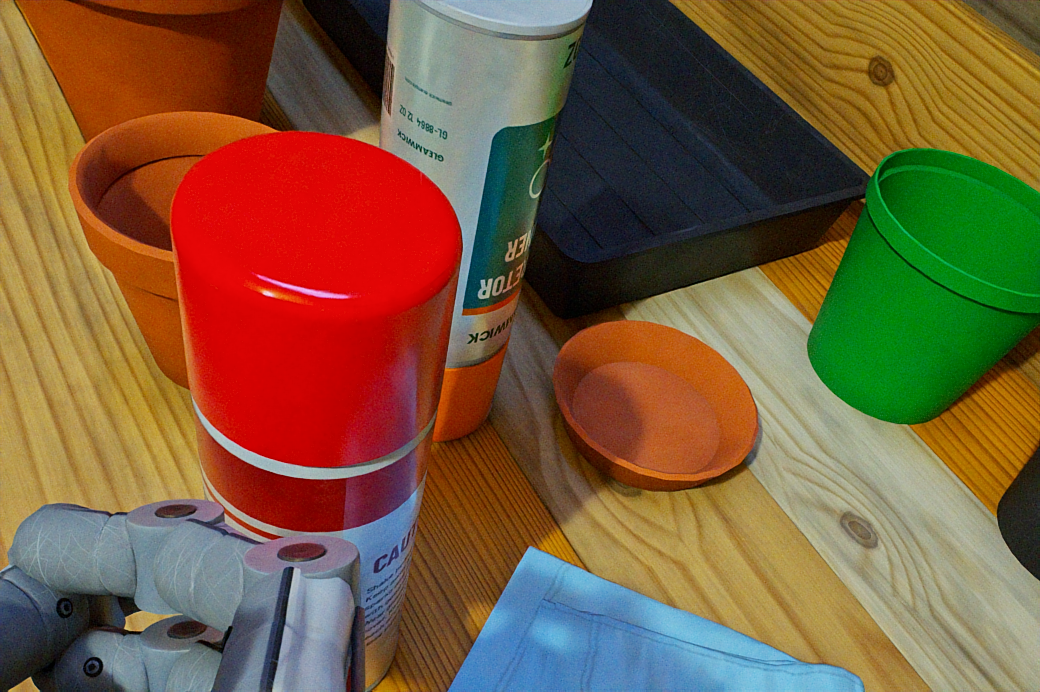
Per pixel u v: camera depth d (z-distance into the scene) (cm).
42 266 43.6
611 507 42.9
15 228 44.7
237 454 22.3
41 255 44.0
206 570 14.4
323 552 14.1
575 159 59.8
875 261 45.9
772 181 61.6
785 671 38.1
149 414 39.9
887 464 49.3
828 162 58.1
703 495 44.8
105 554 15.5
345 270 18.9
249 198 19.6
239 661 10.9
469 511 40.8
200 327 19.7
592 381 47.1
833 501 46.6
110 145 36.4
